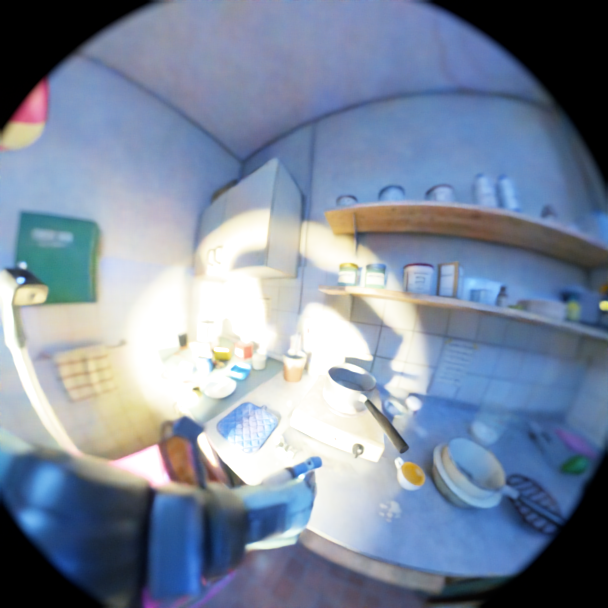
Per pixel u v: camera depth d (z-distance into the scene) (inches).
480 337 11.98
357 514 4.96
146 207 19.48
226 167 33.03
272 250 20.39
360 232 21.35
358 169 19.09
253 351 37.88
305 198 26.28
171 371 21.30
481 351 11.83
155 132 12.25
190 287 35.27
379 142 15.25
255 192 19.35
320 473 8.85
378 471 8.27
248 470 8.68
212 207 27.85
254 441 11.66
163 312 29.30
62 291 7.79
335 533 3.87
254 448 10.86
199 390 16.72
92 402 13.25
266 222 18.50
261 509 2.22
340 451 11.14
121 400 19.34
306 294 28.75
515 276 7.53
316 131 21.38
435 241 14.86
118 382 19.30
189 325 36.62
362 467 9.01
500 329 9.81
